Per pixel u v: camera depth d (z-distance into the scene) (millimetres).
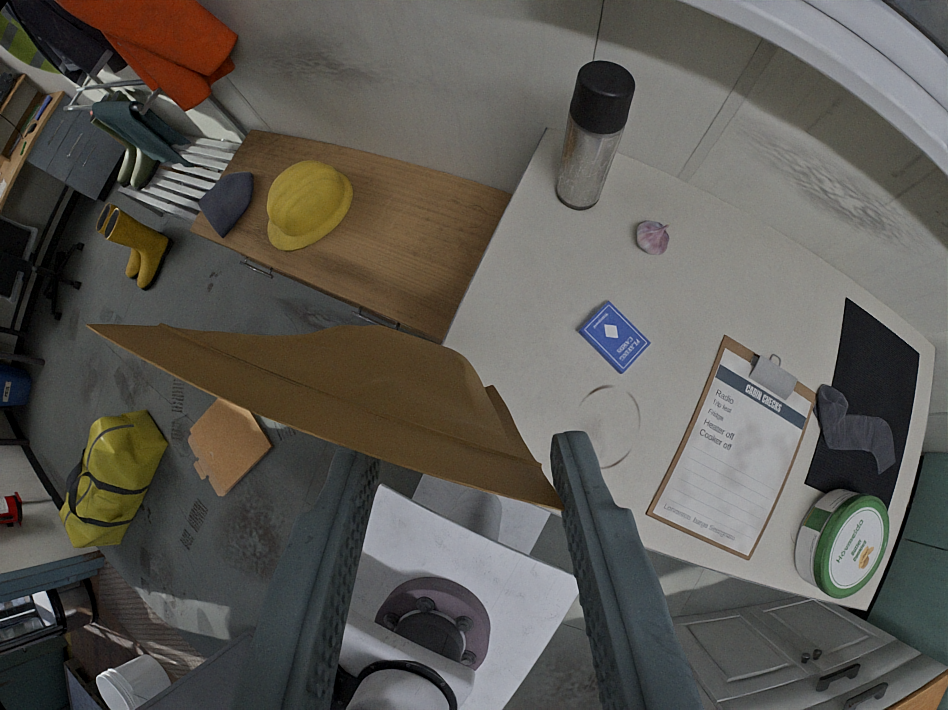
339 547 80
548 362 578
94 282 1581
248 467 1319
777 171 460
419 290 915
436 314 903
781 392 528
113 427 1133
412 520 528
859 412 512
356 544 92
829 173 395
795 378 519
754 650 815
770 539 503
